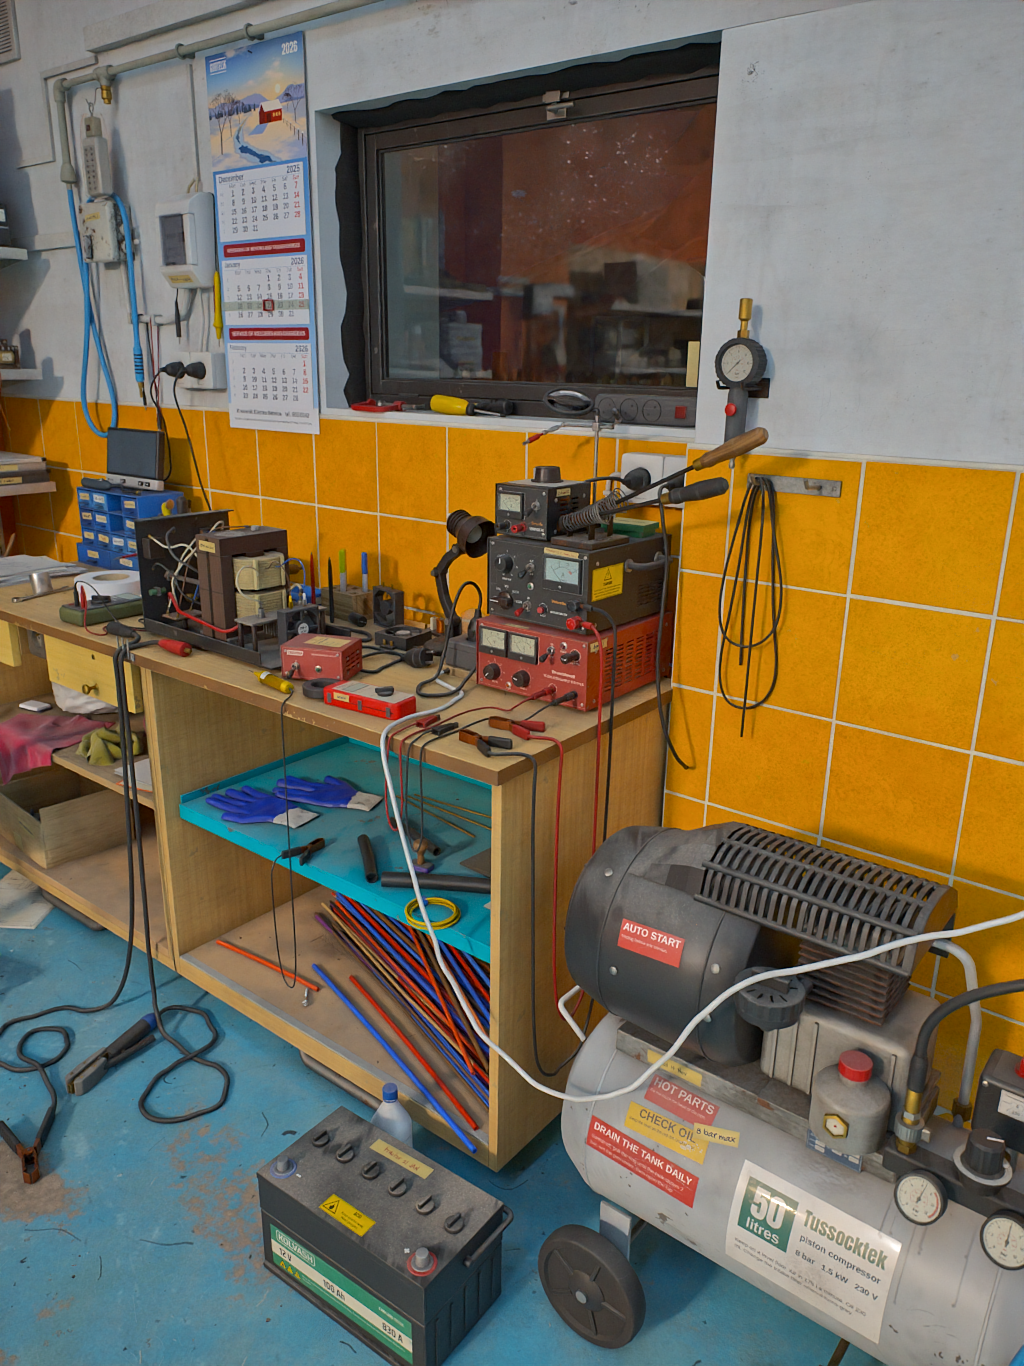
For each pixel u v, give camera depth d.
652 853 1.358
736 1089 1.313
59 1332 1.441
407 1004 1.944
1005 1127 1.165
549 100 1.860
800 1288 1.242
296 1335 1.442
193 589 2.096
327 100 2.065
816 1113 1.188
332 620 2.137
